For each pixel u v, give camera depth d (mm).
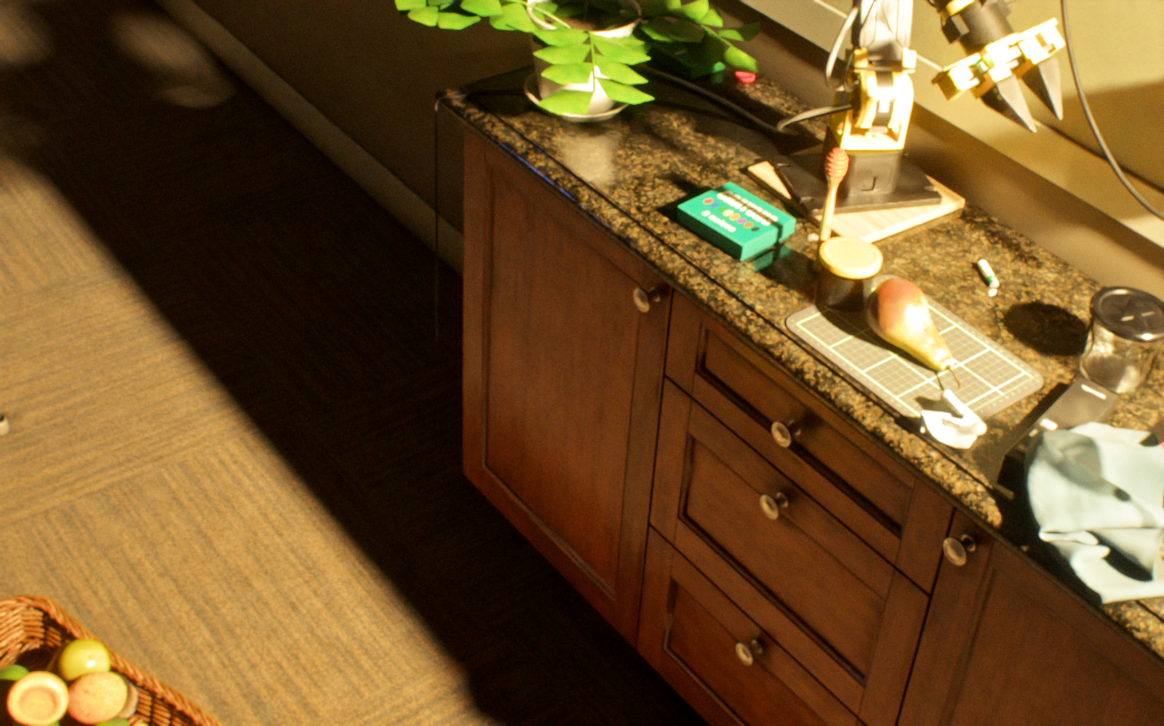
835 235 1771
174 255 2964
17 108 3362
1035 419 1536
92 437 2515
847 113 1761
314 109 3296
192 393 2634
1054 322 1682
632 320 1868
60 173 3162
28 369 2639
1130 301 1580
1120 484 1436
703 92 2032
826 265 1620
